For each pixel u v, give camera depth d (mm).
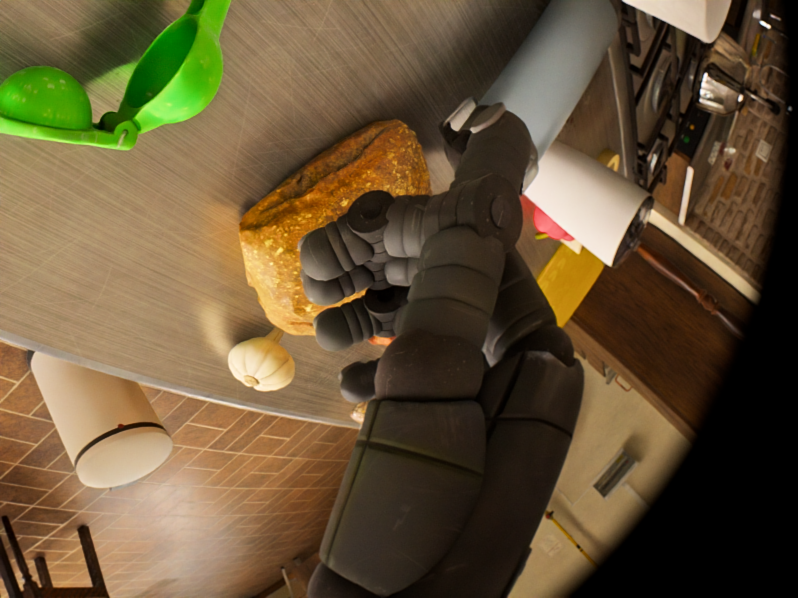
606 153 709
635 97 689
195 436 2224
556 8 463
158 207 411
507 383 90
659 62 711
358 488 87
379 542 76
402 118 472
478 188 107
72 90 305
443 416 86
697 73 823
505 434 82
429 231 118
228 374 528
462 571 66
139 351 467
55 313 418
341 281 164
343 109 440
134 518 2414
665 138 792
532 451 77
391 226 144
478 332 95
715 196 1565
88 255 407
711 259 1509
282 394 584
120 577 2772
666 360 1543
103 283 422
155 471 2252
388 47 434
